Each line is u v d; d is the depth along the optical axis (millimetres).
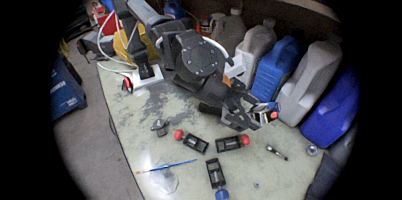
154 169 406
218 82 257
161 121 511
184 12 992
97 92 2073
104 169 1269
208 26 777
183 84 261
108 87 691
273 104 314
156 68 757
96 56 894
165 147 463
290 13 506
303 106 409
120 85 697
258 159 423
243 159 426
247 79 592
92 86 2185
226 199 339
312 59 330
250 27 694
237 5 683
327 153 413
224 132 494
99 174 1231
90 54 3040
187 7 1023
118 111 577
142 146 467
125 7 335
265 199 345
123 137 491
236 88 309
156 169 407
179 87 667
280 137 470
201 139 461
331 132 366
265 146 451
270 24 513
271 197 347
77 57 3015
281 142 457
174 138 485
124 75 756
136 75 722
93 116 1742
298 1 243
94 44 828
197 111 563
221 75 268
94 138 1513
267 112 286
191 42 195
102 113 1774
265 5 570
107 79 740
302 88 384
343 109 310
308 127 431
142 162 428
